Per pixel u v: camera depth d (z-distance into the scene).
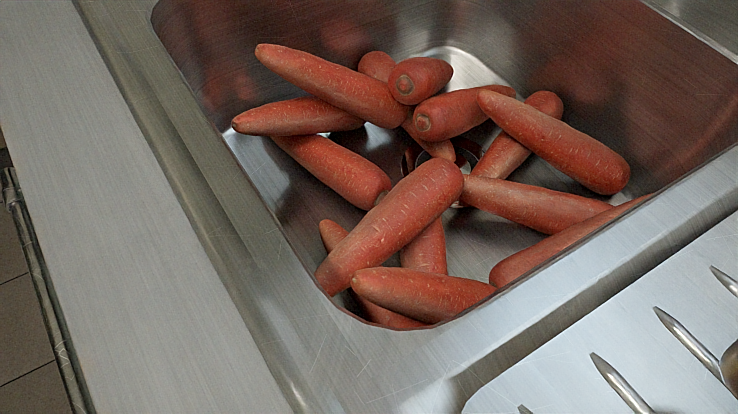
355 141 0.529
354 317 0.253
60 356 0.333
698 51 0.403
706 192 0.306
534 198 0.440
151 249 0.273
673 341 0.258
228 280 0.260
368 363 0.239
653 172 0.473
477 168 0.481
